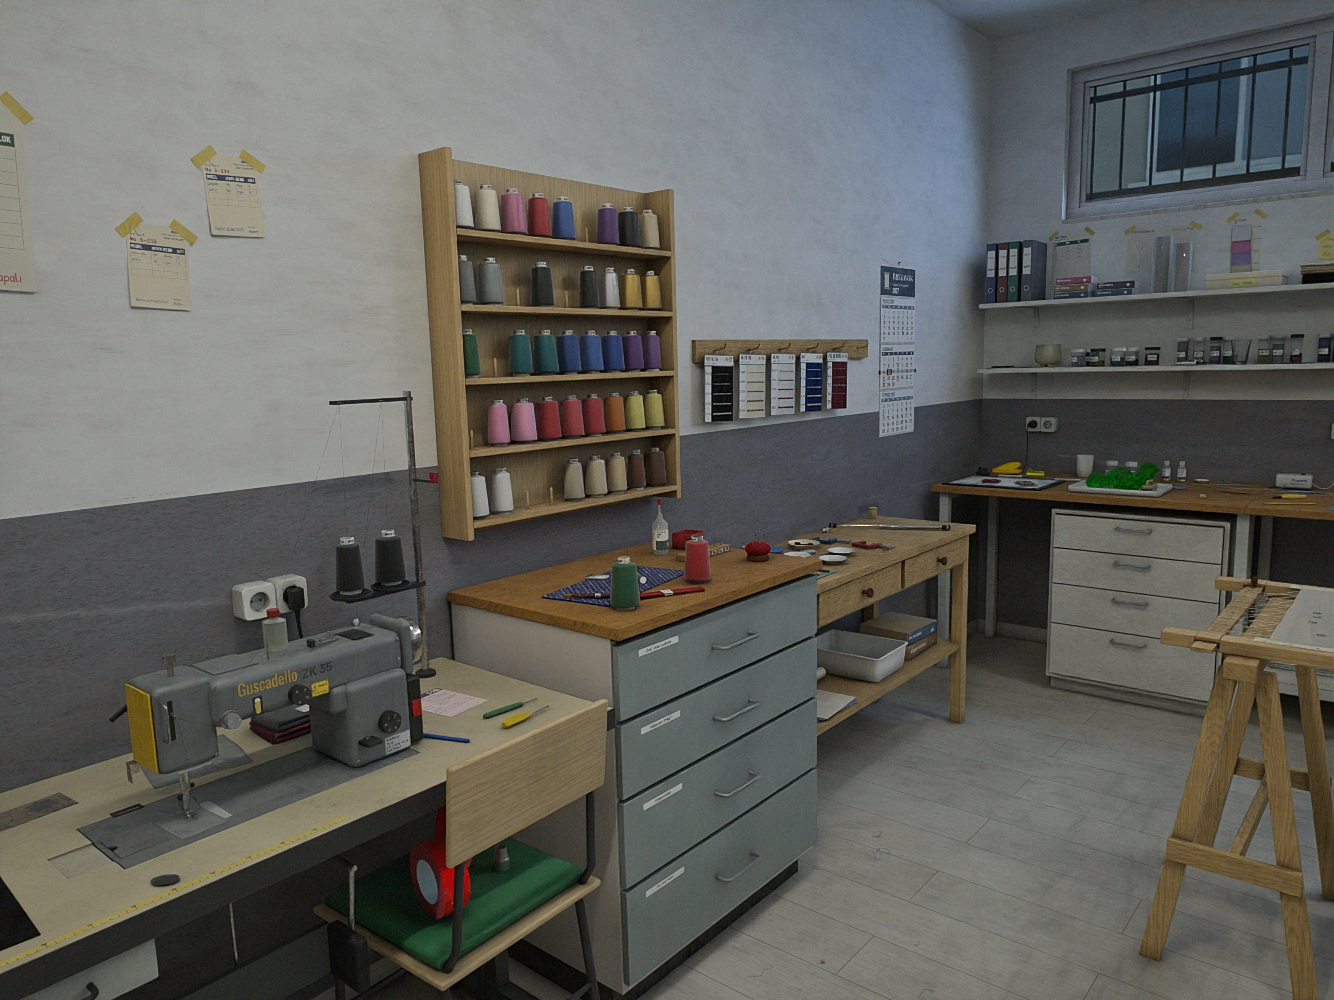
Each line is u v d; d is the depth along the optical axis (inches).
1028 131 171.82
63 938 44.40
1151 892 97.76
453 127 84.93
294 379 75.23
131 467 66.46
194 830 54.53
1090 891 98.24
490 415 88.01
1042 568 180.73
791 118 125.98
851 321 142.46
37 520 62.29
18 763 62.54
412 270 82.81
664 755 80.08
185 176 67.71
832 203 135.64
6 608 61.33
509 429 92.34
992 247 169.80
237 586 72.43
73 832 54.74
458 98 85.10
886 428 153.55
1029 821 113.21
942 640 143.94
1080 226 168.24
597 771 66.85
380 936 63.68
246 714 56.62
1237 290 145.74
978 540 187.97
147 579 67.87
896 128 148.57
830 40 131.86
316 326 76.31
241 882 50.16
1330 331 146.80
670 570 93.24
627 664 75.48
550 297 91.10
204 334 69.59
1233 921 92.45
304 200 74.70
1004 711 148.03
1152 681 145.77
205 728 55.20
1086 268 168.46
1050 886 99.36
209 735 55.41
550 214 94.24
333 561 79.13
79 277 63.06
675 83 107.54
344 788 59.51
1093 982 84.11
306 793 58.95
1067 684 156.56
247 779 61.22
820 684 126.09
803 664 96.58
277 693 57.93
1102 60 162.43
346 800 57.84
